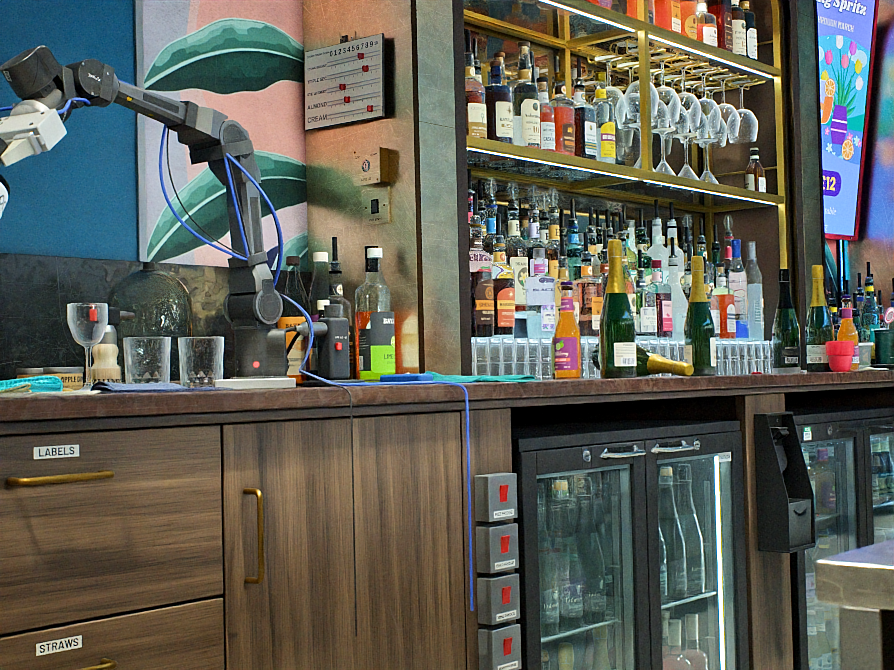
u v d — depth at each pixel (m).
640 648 2.844
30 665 1.734
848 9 4.972
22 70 1.811
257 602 2.032
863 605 0.864
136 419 1.853
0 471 1.711
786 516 3.211
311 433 2.132
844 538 3.785
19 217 2.582
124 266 2.745
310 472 2.127
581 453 2.705
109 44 2.757
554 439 2.646
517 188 3.566
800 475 3.338
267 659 2.043
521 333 3.517
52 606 1.762
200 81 2.938
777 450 3.340
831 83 4.949
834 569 0.878
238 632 2.001
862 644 0.866
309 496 2.124
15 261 2.554
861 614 0.867
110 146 2.749
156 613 1.889
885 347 4.538
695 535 3.053
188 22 2.919
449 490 2.386
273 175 3.093
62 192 2.658
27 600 1.734
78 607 1.792
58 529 1.773
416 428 2.325
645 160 3.756
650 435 2.919
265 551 2.048
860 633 0.867
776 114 4.412
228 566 1.992
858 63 5.052
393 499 2.273
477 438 2.452
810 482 3.322
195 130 2.065
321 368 2.405
